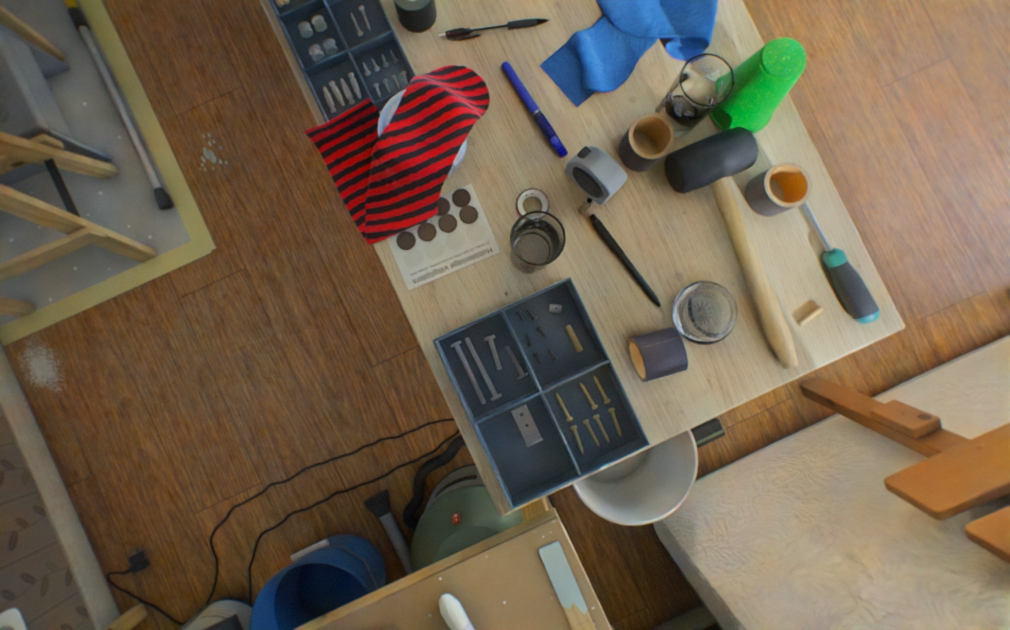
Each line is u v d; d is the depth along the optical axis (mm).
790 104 684
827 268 677
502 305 674
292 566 1148
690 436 1136
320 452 1400
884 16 1446
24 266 1194
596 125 682
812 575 949
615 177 611
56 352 1406
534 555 653
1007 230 1427
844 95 1438
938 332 1417
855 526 1007
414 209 649
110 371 1405
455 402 669
